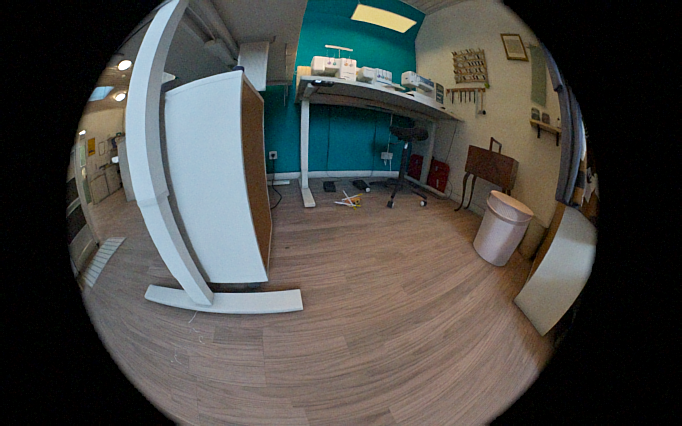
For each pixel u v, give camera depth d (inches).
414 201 51.09
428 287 20.23
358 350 12.84
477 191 43.63
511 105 21.45
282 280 21.58
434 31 34.12
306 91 33.88
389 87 34.61
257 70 19.23
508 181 25.03
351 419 5.36
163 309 11.26
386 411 5.75
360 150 70.75
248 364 9.87
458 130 47.06
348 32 43.32
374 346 13.16
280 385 8.52
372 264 25.42
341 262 25.78
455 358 9.28
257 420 3.95
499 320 11.05
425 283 21.02
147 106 4.82
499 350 6.86
